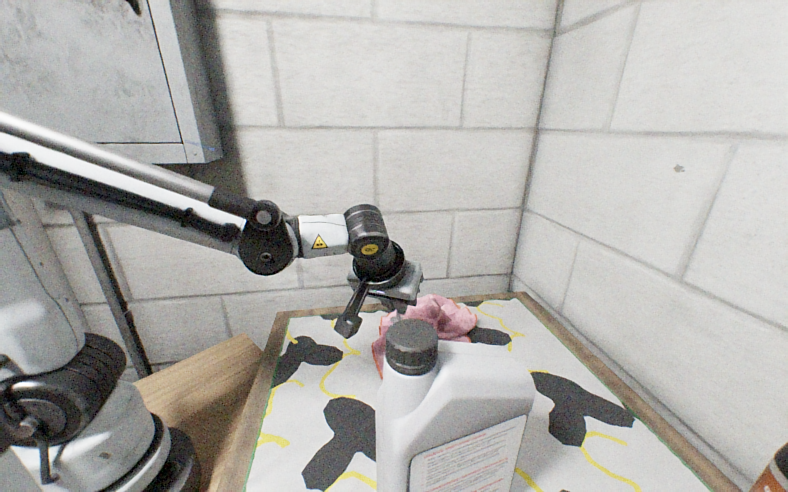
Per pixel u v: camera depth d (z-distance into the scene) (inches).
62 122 19.83
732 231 14.99
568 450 16.11
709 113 15.68
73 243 26.45
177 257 28.39
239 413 19.97
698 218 16.47
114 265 27.73
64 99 19.40
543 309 28.40
